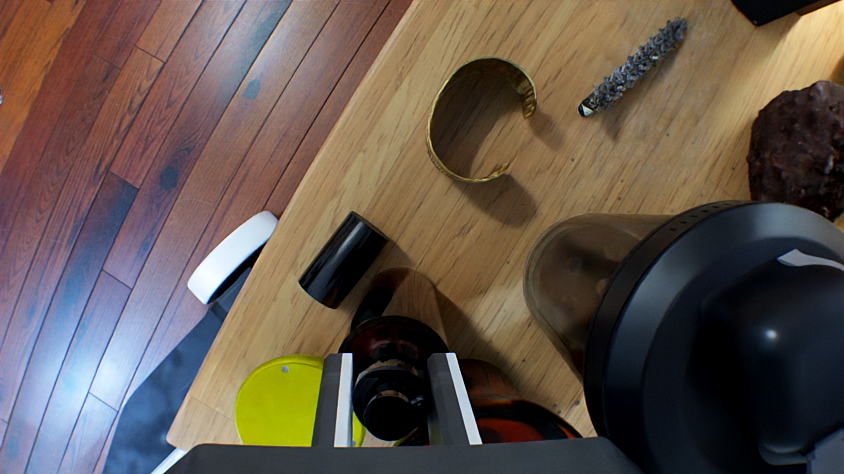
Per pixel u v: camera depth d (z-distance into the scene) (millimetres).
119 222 1036
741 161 306
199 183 1035
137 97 1010
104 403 1076
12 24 974
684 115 302
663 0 294
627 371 137
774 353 106
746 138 305
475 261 306
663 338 134
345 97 1030
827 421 107
